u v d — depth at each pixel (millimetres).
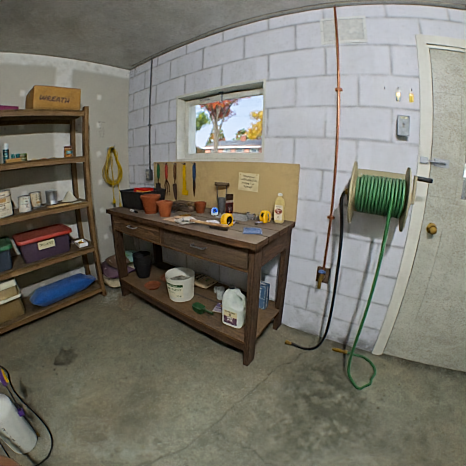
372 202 1054
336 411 1050
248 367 1418
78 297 1891
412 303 1264
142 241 2701
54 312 1768
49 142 1745
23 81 1366
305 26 1222
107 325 1722
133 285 2000
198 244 1411
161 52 1879
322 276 1516
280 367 1413
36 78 1456
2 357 1124
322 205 1487
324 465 754
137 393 1154
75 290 1878
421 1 740
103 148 2240
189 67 1801
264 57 1439
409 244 1209
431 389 1039
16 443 564
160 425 974
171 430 954
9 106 1226
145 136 2290
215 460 813
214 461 808
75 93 1558
